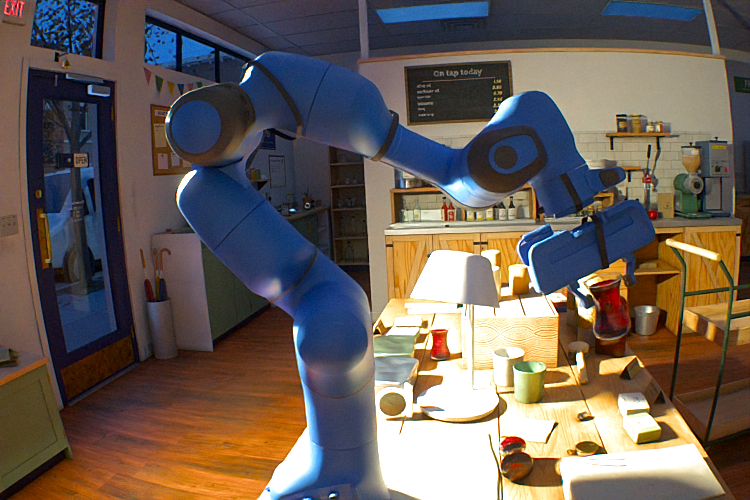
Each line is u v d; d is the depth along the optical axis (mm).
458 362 1442
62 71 2825
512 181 668
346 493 731
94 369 3142
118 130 3491
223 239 696
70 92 2949
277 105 663
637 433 879
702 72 3693
